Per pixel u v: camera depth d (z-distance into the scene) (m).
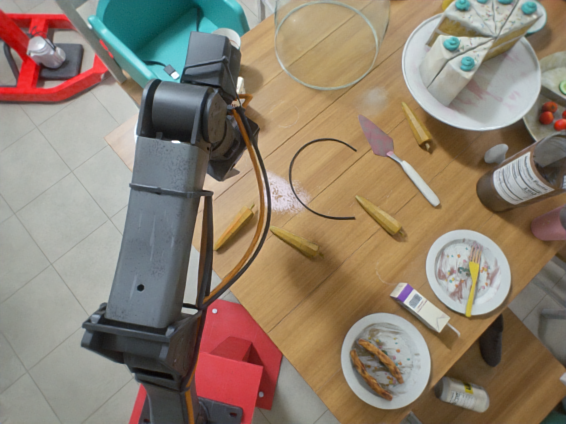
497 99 0.729
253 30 0.891
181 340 0.336
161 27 1.106
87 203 1.549
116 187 1.568
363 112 0.835
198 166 0.320
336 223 0.767
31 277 1.468
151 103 0.319
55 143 1.620
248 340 1.398
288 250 0.751
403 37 0.888
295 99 0.842
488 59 0.753
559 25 0.899
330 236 0.759
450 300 0.715
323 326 0.713
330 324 0.714
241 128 0.421
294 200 0.779
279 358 1.382
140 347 0.318
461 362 0.971
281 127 0.824
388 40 0.886
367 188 0.787
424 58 0.721
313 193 0.784
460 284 0.734
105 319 0.319
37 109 1.663
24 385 1.365
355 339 0.697
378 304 0.724
